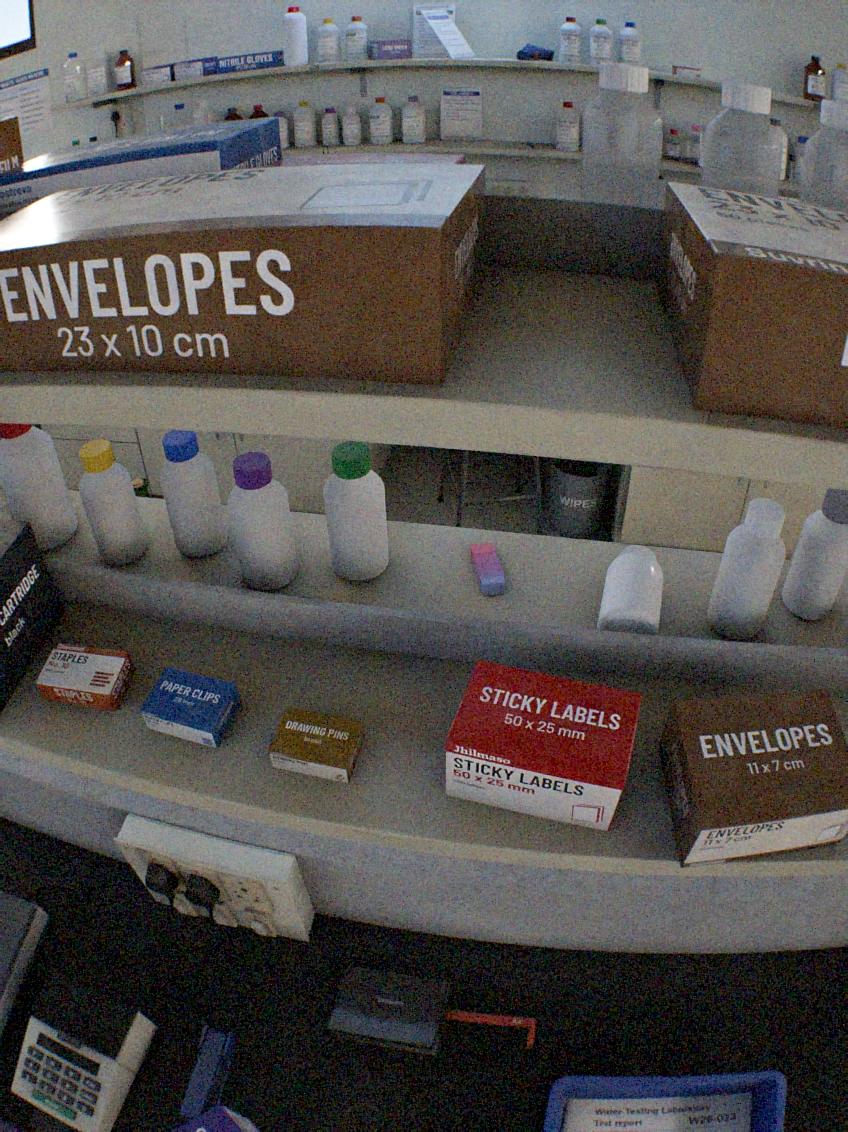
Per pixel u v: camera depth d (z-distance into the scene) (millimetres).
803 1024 624
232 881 692
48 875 823
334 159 467
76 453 2796
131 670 560
